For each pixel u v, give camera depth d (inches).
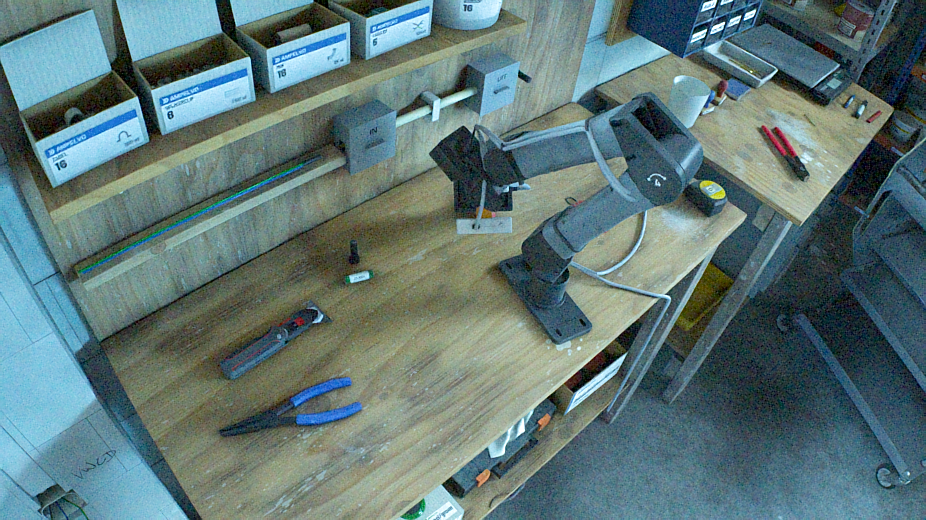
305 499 30.18
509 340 38.19
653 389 76.58
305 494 30.36
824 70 67.53
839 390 78.31
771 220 52.80
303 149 38.22
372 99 39.74
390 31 31.20
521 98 51.78
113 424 35.72
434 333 38.06
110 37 24.95
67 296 32.38
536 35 47.62
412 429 33.51
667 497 66.60
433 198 46.45
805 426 74.04
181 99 25.24
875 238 69.68
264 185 36.30
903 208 66.48
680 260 44.35
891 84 97.09
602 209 32.18
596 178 49.94
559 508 65.04
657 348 61.85
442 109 45.42
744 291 58.66
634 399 75.37
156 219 33.26
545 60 50.68
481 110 45.49
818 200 51.47
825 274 94.12
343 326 37.79
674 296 55.39
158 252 32.71
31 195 26.54
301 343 36.65
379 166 44.48
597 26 54.27
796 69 66.23
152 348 35.26
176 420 32.30
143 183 31.19
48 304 31.63
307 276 40.23
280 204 39.77
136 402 32.71
